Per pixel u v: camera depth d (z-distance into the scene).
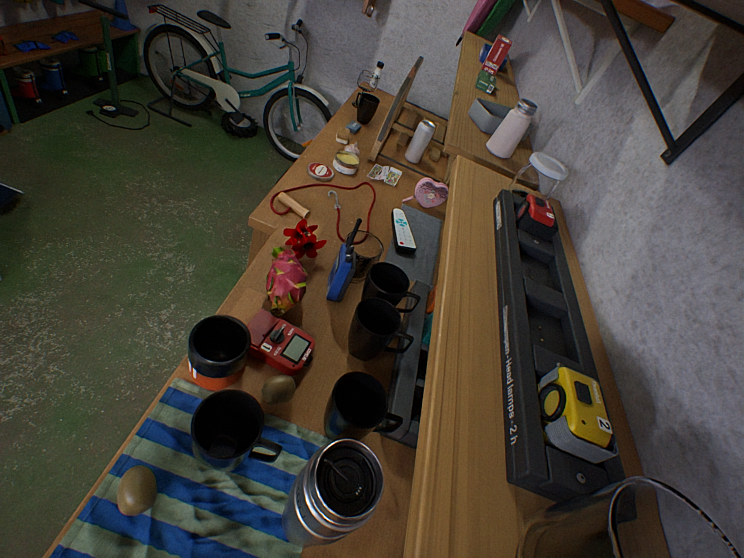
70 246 1.658
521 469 0.260
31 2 2.172
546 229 0.473
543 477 0.255
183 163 2.282
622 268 0.445
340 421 0.495
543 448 0.270
